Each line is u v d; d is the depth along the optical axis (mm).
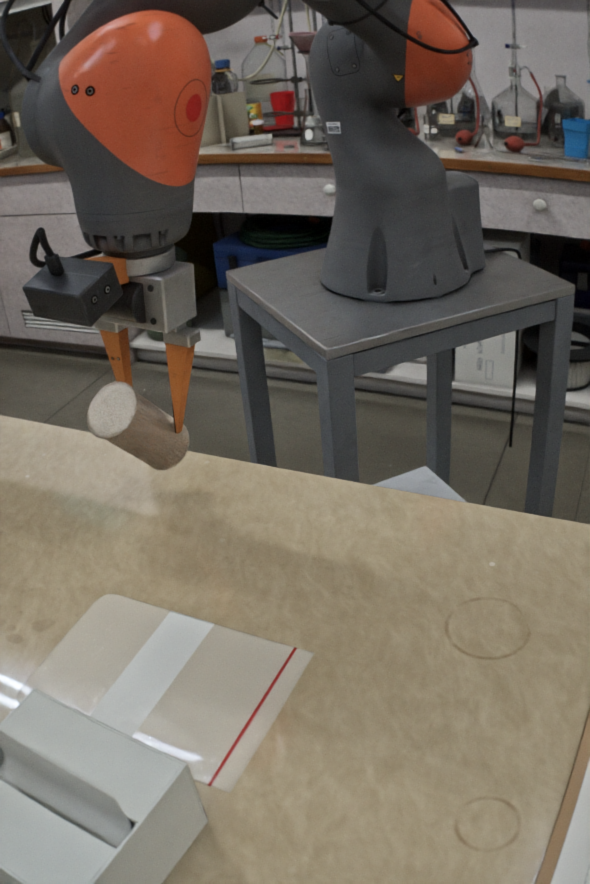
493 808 461
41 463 862
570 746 494
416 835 451
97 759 438
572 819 440
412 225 1103
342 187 1123
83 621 643
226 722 545
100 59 523
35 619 648
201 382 2754
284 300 1178
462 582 648
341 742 522
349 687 565
